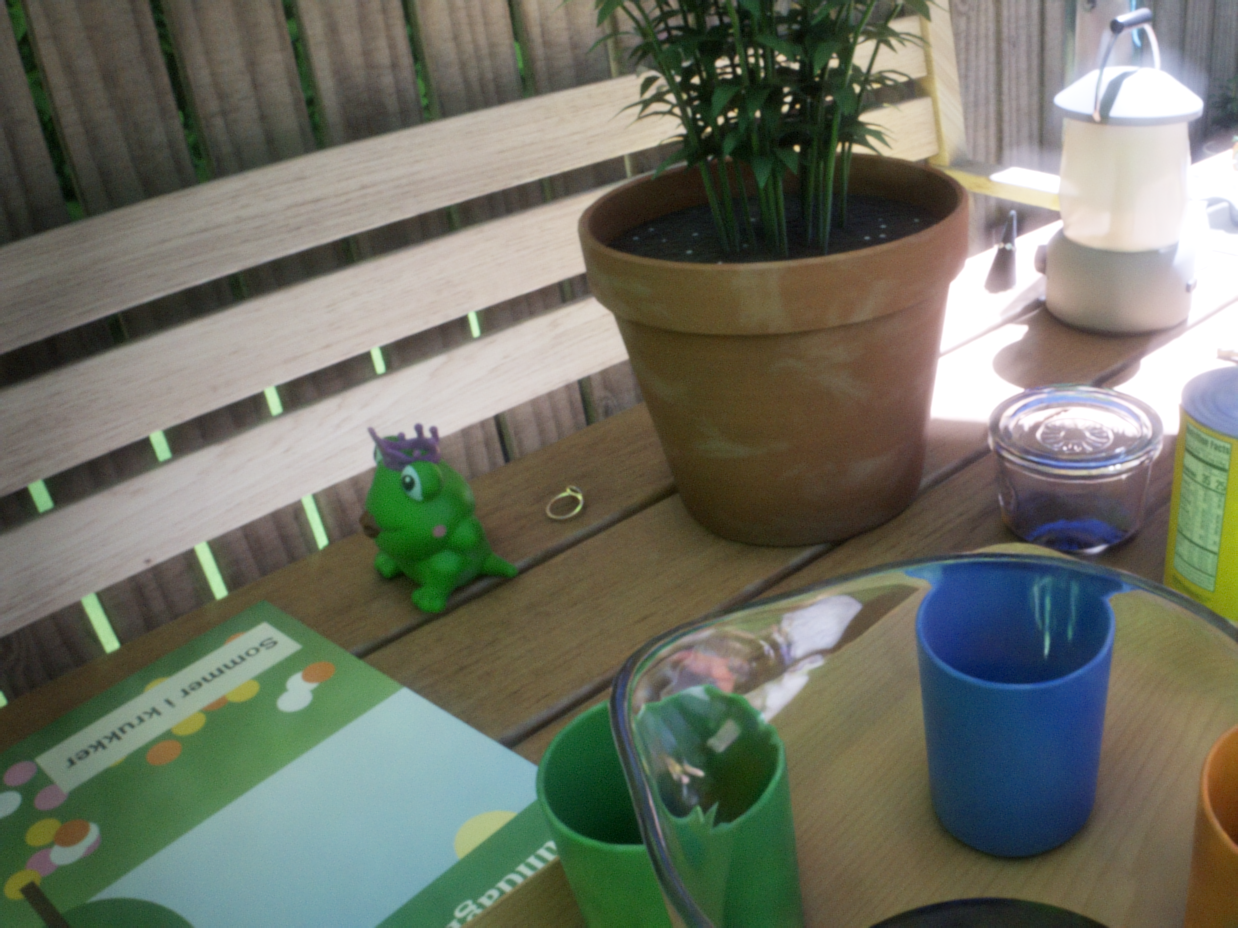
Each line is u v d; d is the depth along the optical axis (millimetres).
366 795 438
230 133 906
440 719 476
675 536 602
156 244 844
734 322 494
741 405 531
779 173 510
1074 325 817
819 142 531
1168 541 541
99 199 841
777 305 490
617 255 499
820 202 548
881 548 588
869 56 1375
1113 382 748
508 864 409
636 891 314
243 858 408
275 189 906
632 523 614
